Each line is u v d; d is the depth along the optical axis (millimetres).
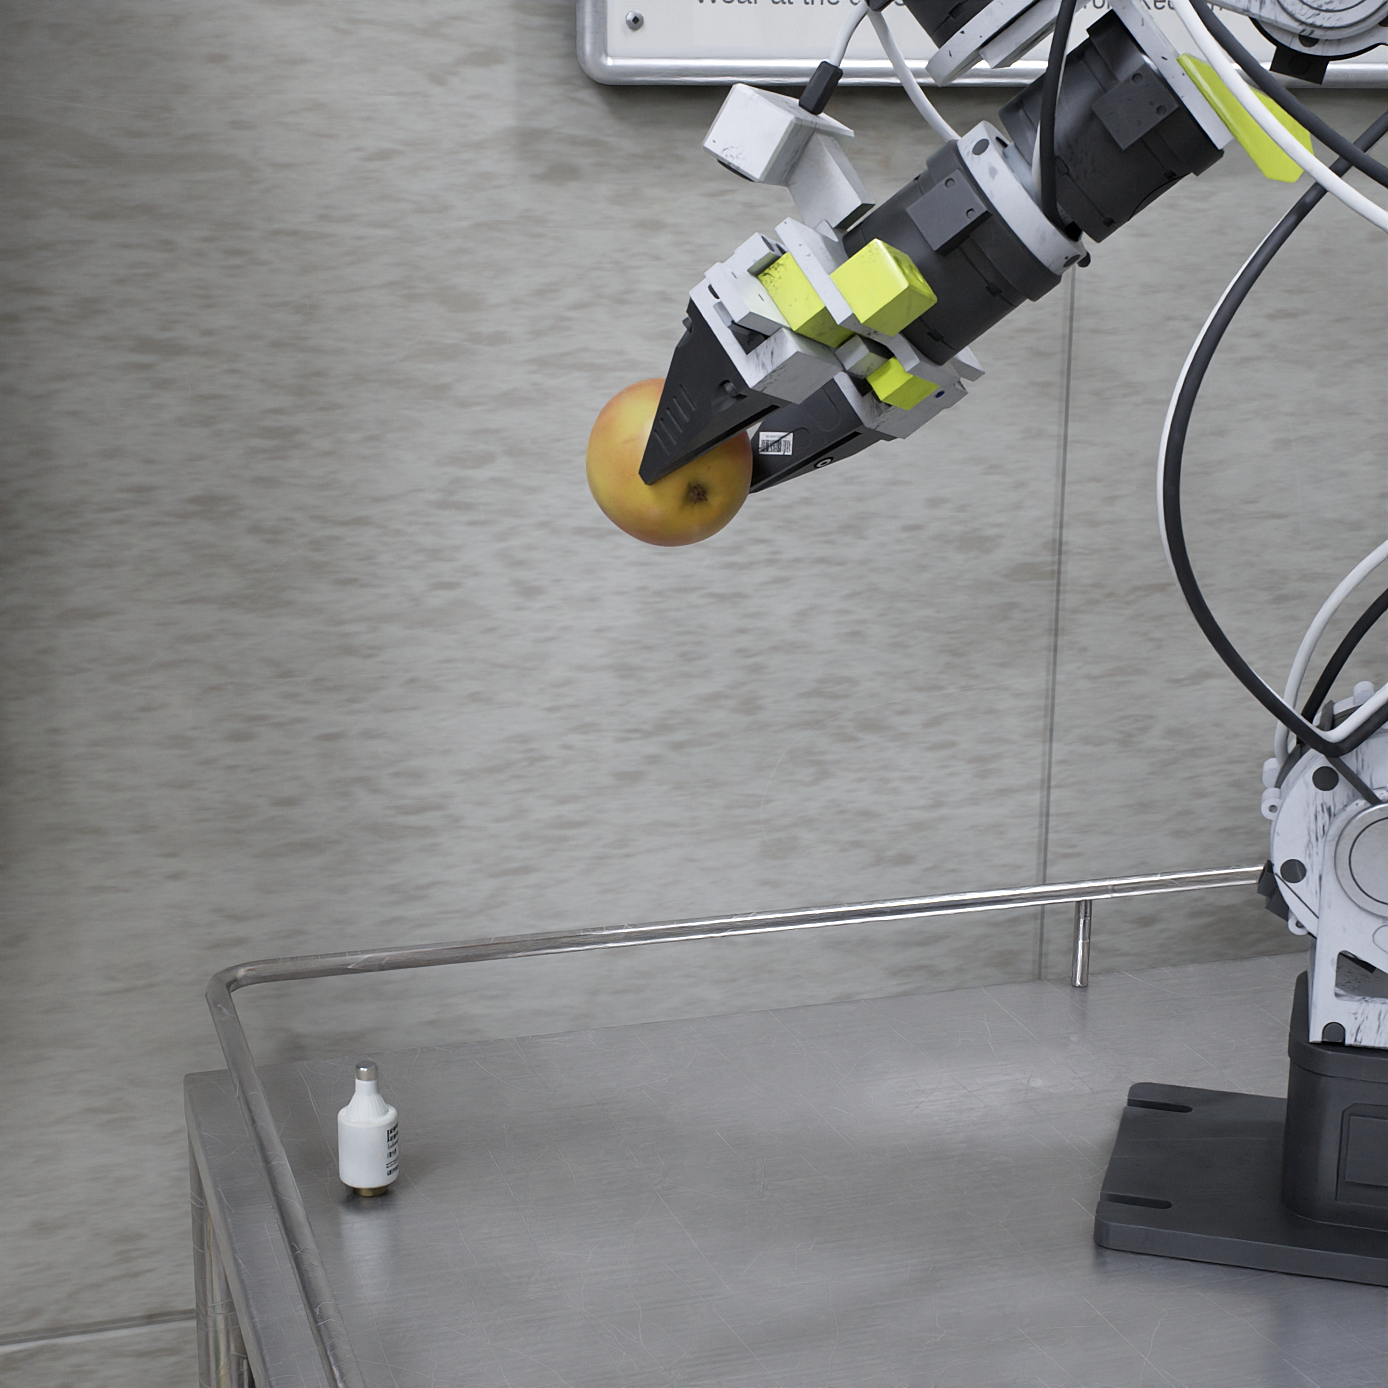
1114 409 1148
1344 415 1185
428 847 1101
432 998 1119
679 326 1075
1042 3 805
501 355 1055
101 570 1027
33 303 993
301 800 1078
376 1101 903
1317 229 1156
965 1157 947
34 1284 1097
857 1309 832
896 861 1173
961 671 1158
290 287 1021
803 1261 864
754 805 1143
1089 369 1139
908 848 1173
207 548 1038
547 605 1089
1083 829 1199
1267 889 883
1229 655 760
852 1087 1009
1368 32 782
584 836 1122
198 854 1070
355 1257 864
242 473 1035
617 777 1119
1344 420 1185
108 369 1008
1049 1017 1084
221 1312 1024
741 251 811
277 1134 847
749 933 1062
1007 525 1146
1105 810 1200
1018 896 1097
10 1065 1069
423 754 1089
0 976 1057
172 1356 1125
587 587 1092
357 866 1093
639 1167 935
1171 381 1153
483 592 1079
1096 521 1159
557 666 1097
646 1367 794
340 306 1029
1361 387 1184
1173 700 1196
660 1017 1156
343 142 1013
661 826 1132
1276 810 858
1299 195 1148
